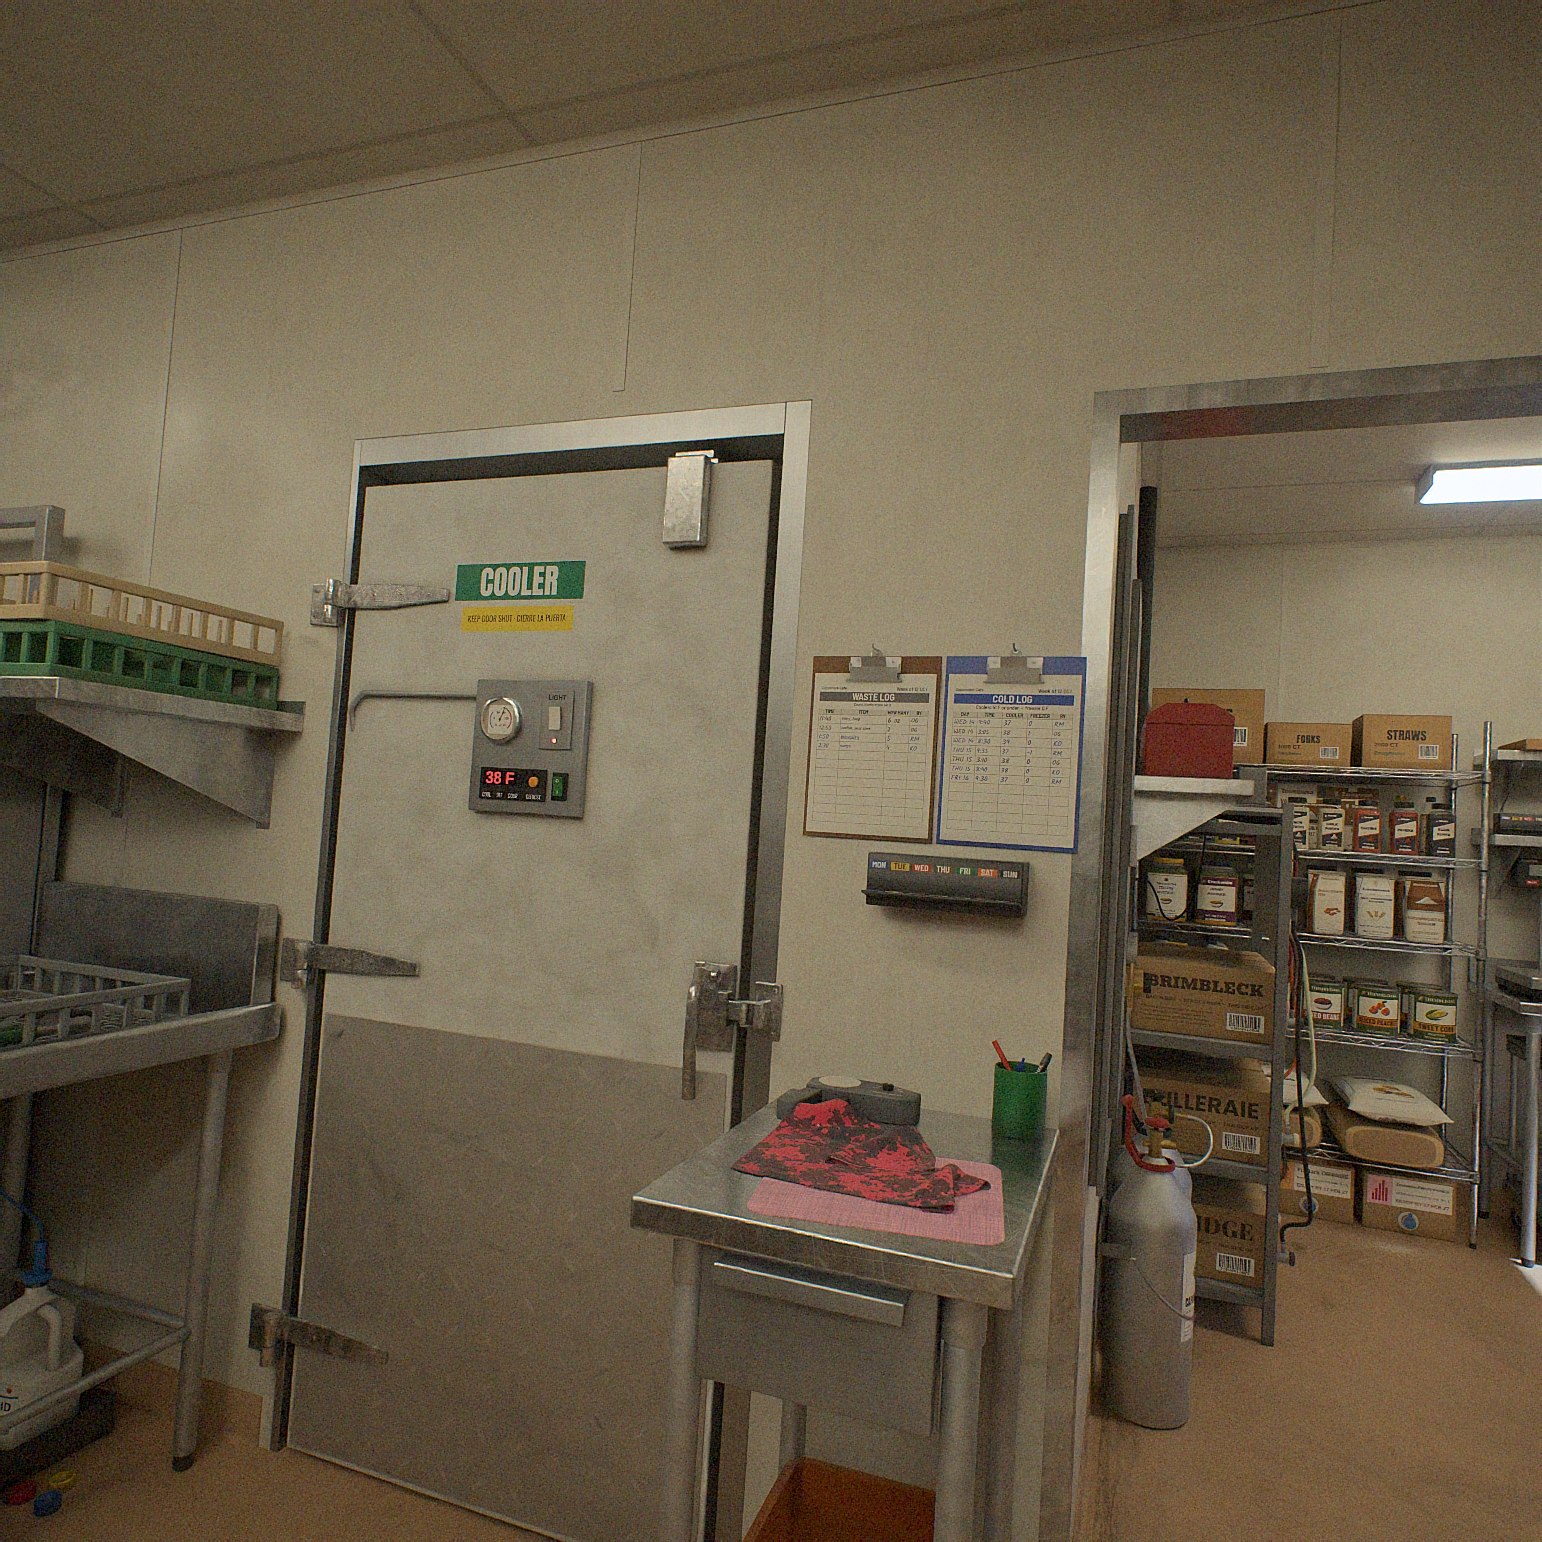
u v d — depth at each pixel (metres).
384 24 1.780
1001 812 1.675
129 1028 1.818
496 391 2.079
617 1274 1.857
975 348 1.748
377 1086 2.062
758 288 1.895
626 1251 1.854
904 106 1.821
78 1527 1.845
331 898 2.164
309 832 2.167
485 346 2.096
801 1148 1.410
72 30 1.840
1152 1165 2.452
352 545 2.179
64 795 2.424
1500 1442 2.405
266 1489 1.977
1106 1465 2.220
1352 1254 3.496
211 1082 2.046
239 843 2.231
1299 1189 3.842
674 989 1.858
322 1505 1.942
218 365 2.347
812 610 1.817
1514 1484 2.244
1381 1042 4.161
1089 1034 1.610
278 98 1.986
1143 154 1.674
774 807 1.816
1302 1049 4.255
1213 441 3.363
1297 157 1.594
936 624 1.739
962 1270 1.072
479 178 2.130
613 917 1.910
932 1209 1.211
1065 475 1.682
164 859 2.302
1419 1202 3.710
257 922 2.109
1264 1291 2.817
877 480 1.792
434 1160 2.005
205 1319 2.043
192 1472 2.013
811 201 1.870
